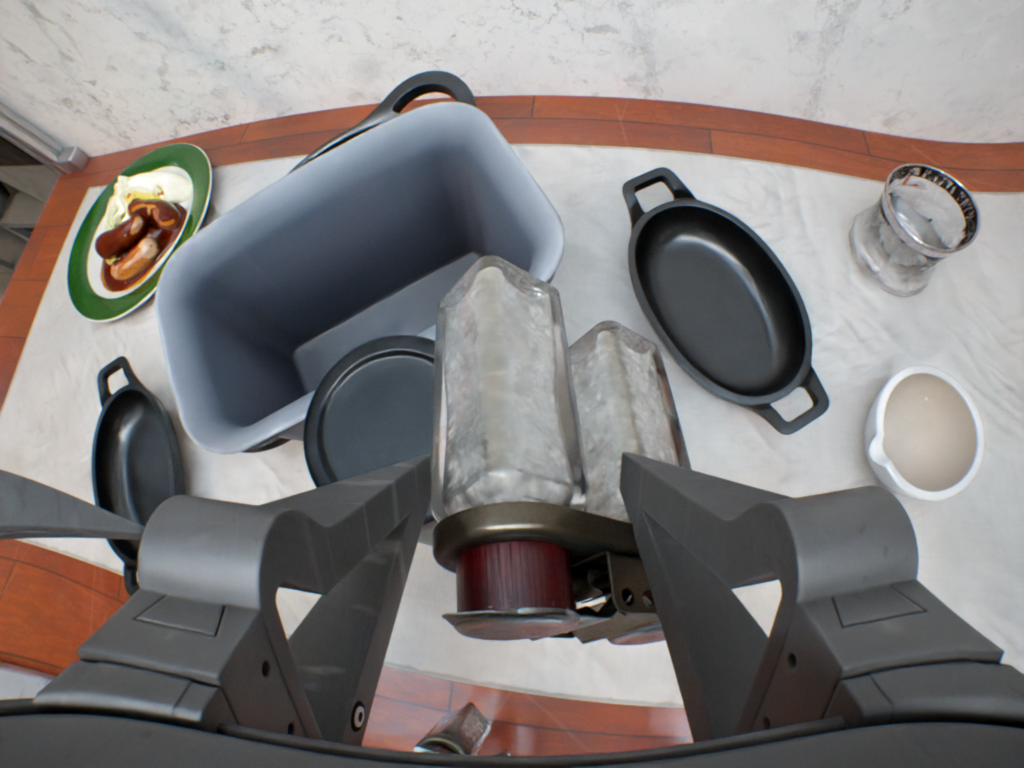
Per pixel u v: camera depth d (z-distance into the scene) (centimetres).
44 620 42.7
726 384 38.7
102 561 43.4
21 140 56.0
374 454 18.6
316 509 8.3
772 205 43.2
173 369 24.6
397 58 46.9
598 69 45.8
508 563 10.4
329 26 42.6
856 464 36.1
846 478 36.0
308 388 38.1
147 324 50.4
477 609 10.0
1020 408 34.5
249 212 26.8
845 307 39.6
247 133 56.3
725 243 41.4
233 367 29.0
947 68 35.8
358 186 28.5
